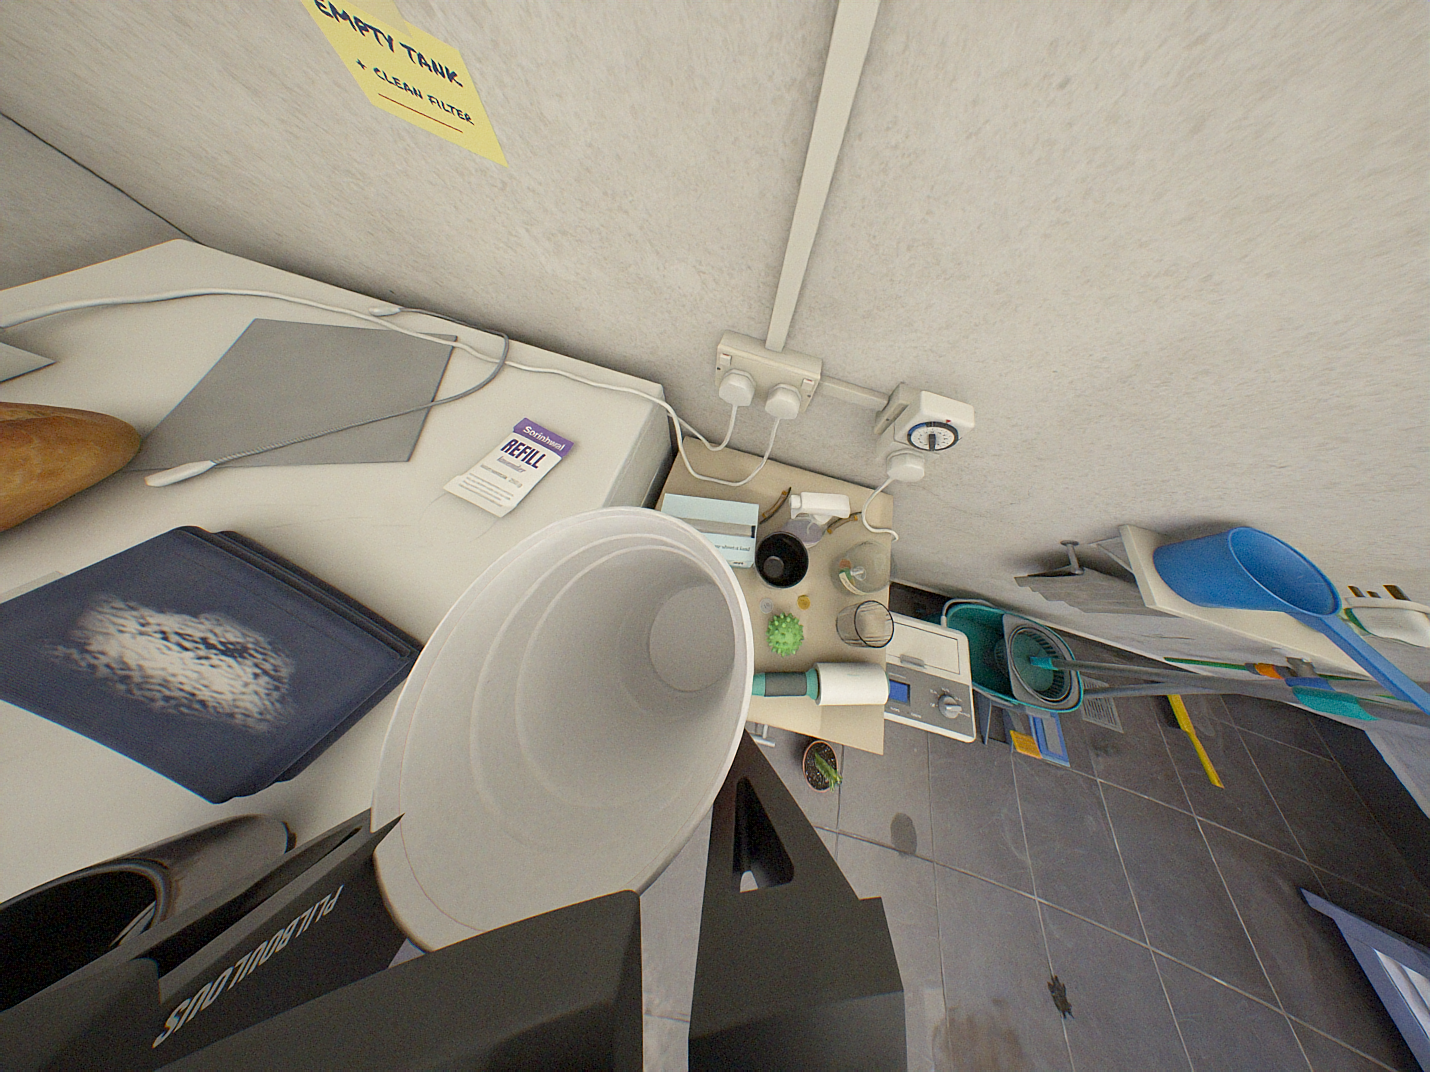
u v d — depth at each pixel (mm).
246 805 325
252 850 283
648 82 301
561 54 302
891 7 247
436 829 84
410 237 490
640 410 549
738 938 66
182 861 260
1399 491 520
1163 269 340
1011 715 1265
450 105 352
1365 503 548
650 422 573
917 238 352
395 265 539
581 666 136
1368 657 546
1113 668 1016
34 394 432
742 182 343
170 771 300
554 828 91
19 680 314
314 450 438
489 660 102
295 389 467
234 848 277
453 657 95
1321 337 373
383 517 422
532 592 110
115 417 431
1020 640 1282
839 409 598
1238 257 327
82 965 288
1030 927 1136
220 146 455
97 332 468
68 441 378
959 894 1127
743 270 419
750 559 600
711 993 62
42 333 459
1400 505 541
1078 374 447
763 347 497
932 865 1139
